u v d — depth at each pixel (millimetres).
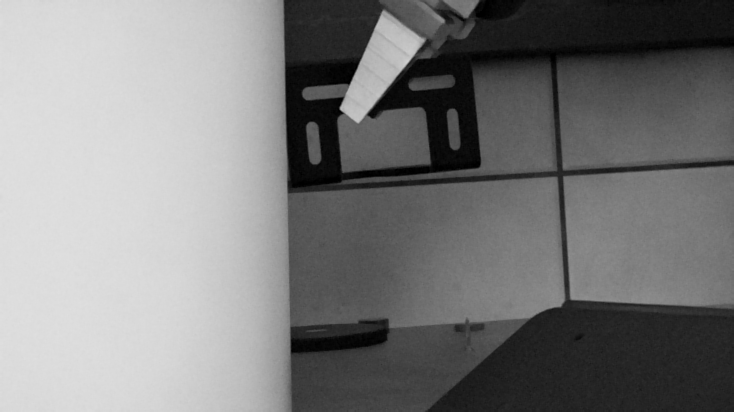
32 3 471
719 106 1114
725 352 460
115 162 488
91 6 482
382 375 808
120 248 489
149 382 497
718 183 1114
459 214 1097
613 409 466
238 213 532
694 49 1112
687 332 484
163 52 501
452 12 812
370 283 1092
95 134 483
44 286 475
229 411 527
